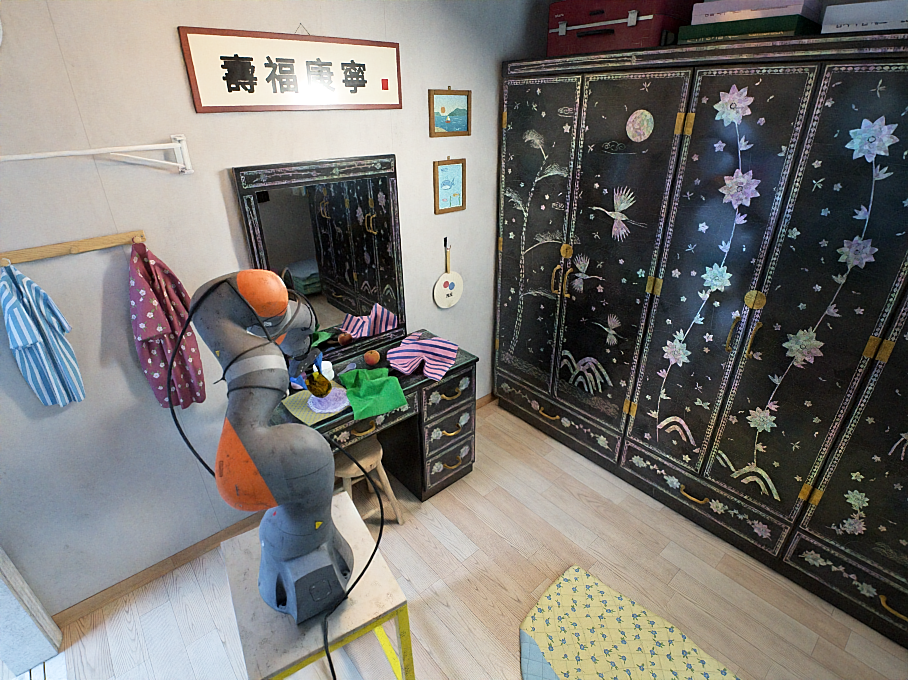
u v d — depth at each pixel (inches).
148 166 55.11
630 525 82.95
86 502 63.20
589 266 81.78
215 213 61.96
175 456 69.65
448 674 60.88
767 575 73.12
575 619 66.99
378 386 71.22
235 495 35.93
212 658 62.55
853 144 49.65
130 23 49.29
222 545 48.70
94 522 64.80
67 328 53.38
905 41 43.82
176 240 59.94
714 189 62.28
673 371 75.51
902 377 52.57
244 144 61.38
